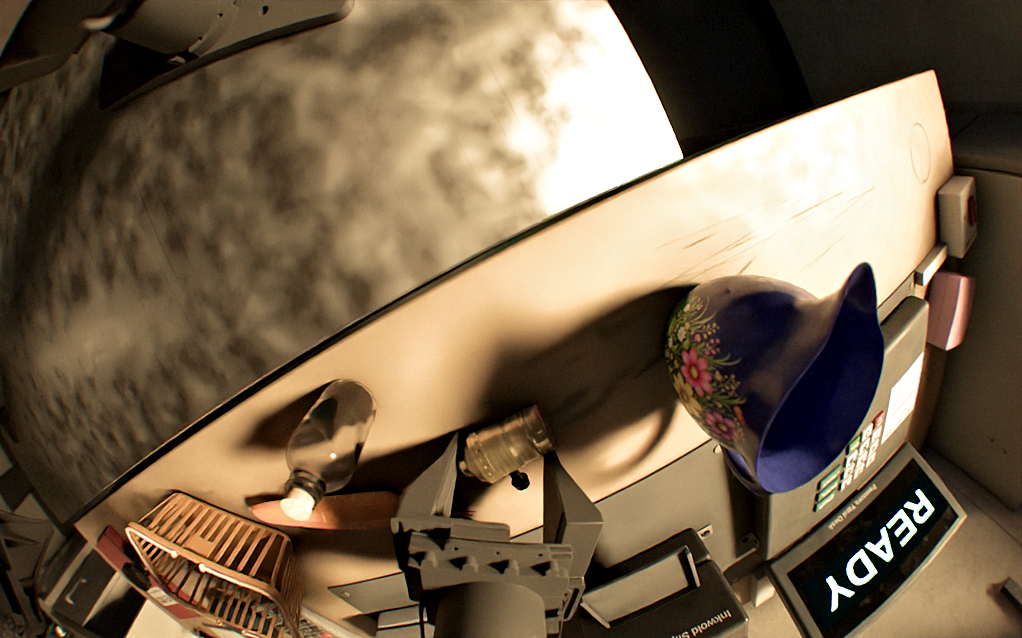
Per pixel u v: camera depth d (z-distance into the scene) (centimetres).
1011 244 16.3
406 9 13.3
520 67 15.0
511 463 21.1
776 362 12.3
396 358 21.9
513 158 16.5
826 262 23.5
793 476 14.4
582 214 20.5
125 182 13.2
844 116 19.6
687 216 21.1
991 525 17.6
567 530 16.6
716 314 16.3
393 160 15.8
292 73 13.6
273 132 14.4
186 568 28.0
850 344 13.8
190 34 9.5
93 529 25.4
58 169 11.0
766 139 19.9
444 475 19.2
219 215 15.2
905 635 18.5
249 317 17.2
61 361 15.4
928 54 30.6
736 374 14.2
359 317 18.0
